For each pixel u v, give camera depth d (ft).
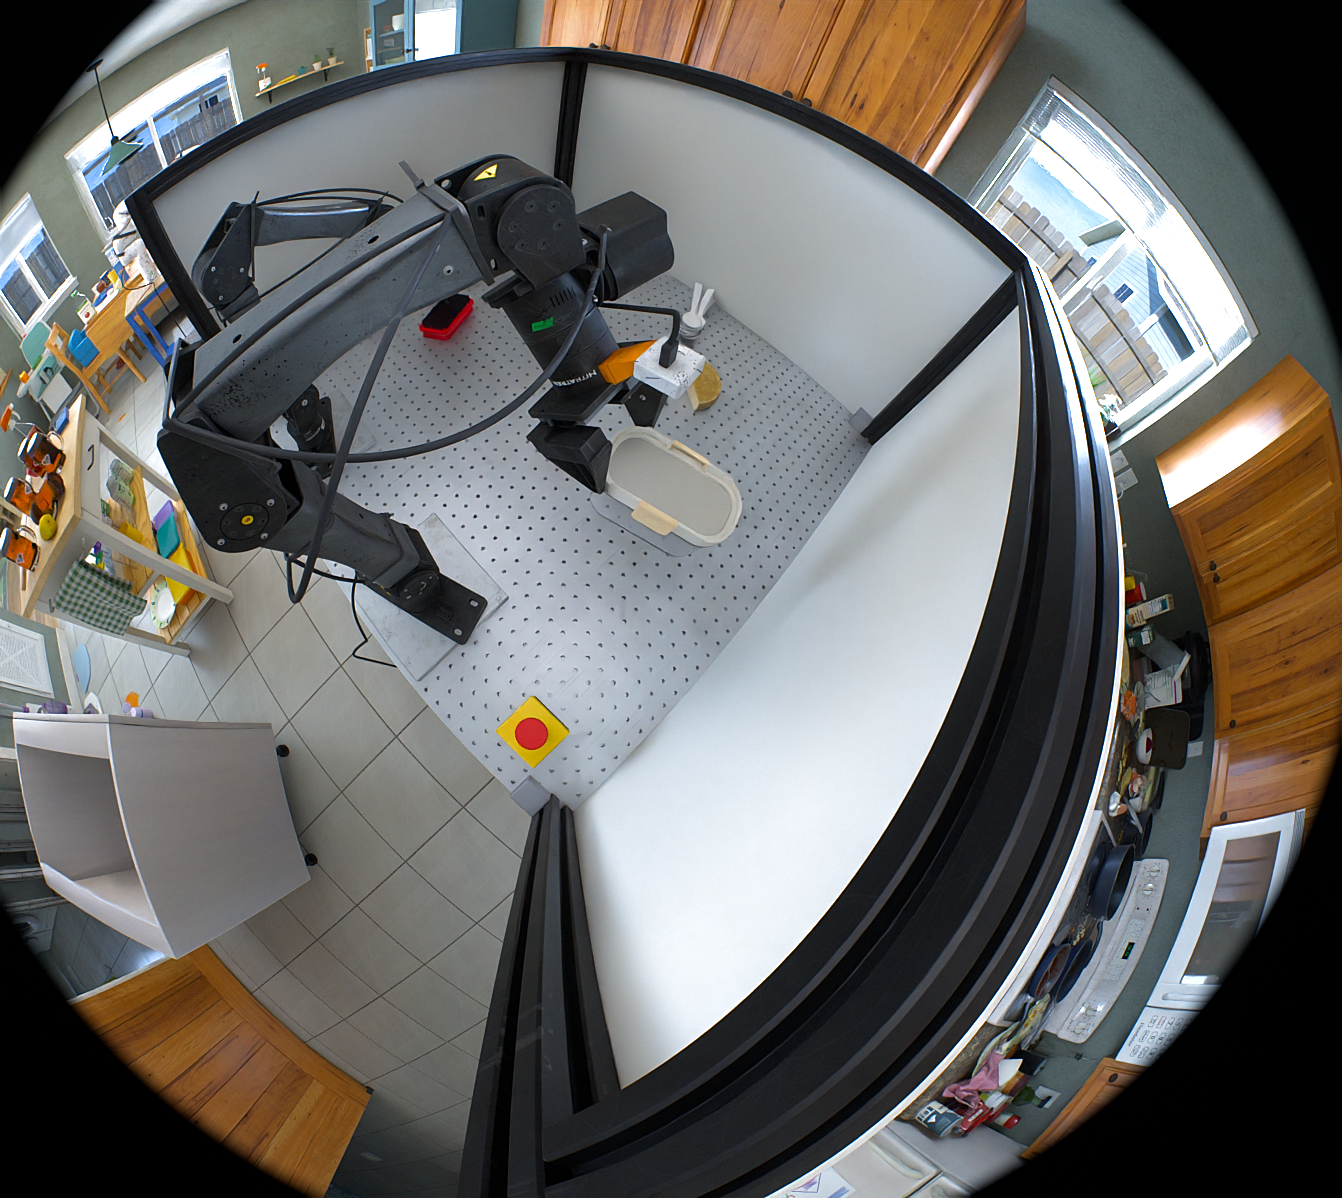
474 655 1.796
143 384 4.449
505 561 1.981
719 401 2.599
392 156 1.635
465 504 2.047
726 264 2.653
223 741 2.328
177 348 0.372
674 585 2.094
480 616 1.810
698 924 0.464
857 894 0.218
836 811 0.481
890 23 0.901
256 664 3.714
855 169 1.513
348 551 0.996
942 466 1.143
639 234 0.776
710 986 0.324
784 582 2.035
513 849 3.688
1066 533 0.283
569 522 2.113
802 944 0.209
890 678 0.640
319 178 1.381
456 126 1.745
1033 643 0.253
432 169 1.951
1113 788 1.962
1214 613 1.338
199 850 1.412
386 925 2.935
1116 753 2.121
